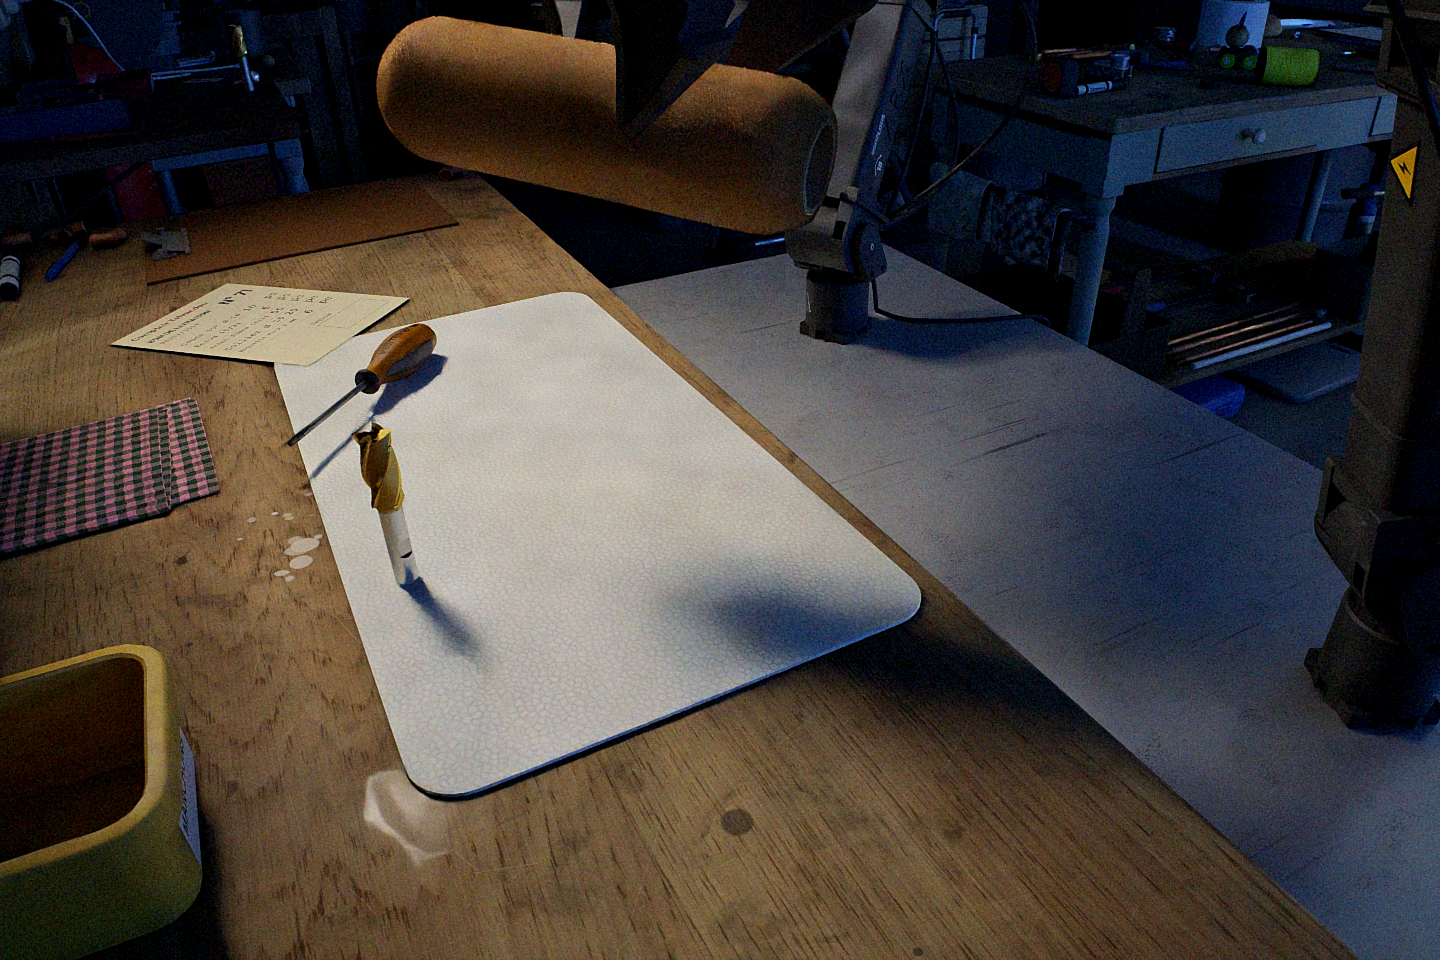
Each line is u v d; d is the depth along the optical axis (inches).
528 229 41.38
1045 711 17.41
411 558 20.59
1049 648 22.76
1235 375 100.65
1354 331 105.85
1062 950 13.52
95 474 24.92
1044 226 74.65
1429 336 15.67
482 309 33.68
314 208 44.75
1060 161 74.23
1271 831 18.21
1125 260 131.12
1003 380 34.39
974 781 16.13
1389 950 16.00
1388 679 19.58
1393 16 12.89
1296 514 27.03
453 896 14.53
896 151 158.56
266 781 16.46
